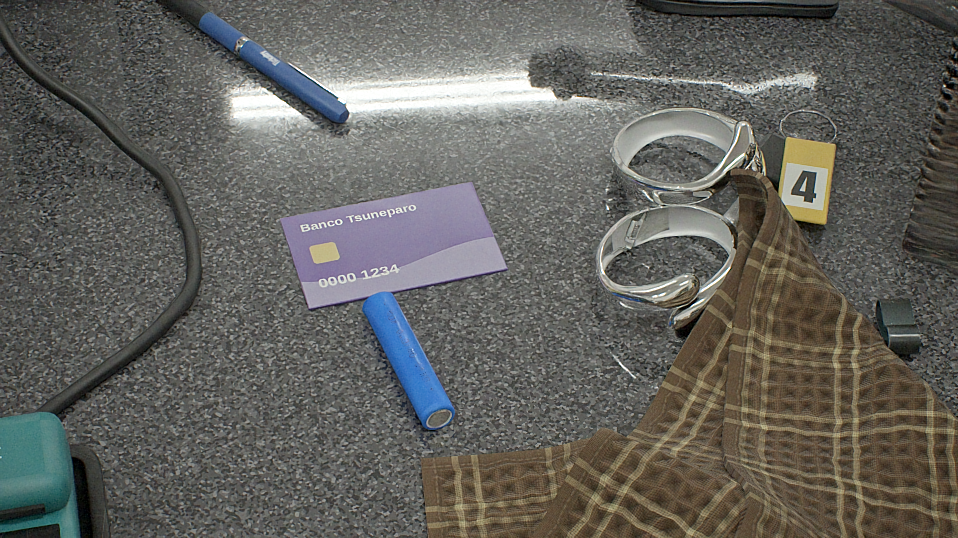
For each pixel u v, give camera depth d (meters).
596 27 0.995
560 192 0.920
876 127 0.952
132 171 0.923
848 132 0.950
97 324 0.862
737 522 0.753
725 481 0.762
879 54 0.986
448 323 0.866
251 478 0.810
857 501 0.788
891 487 0.795
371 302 0.856
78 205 0.908
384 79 0.967
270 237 0.897
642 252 0.896
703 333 0.847
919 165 0.936
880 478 0.798
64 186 0.916
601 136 0.944
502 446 0.823
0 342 0.854
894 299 0.867
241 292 0.876
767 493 0.765
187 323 0.863
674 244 0.900
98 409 0.832
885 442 0.810
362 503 0.803
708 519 0.753
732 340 0.846
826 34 0.995
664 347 0.860
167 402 0.835
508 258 0.892
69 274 0.880
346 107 0.943
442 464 0.813
